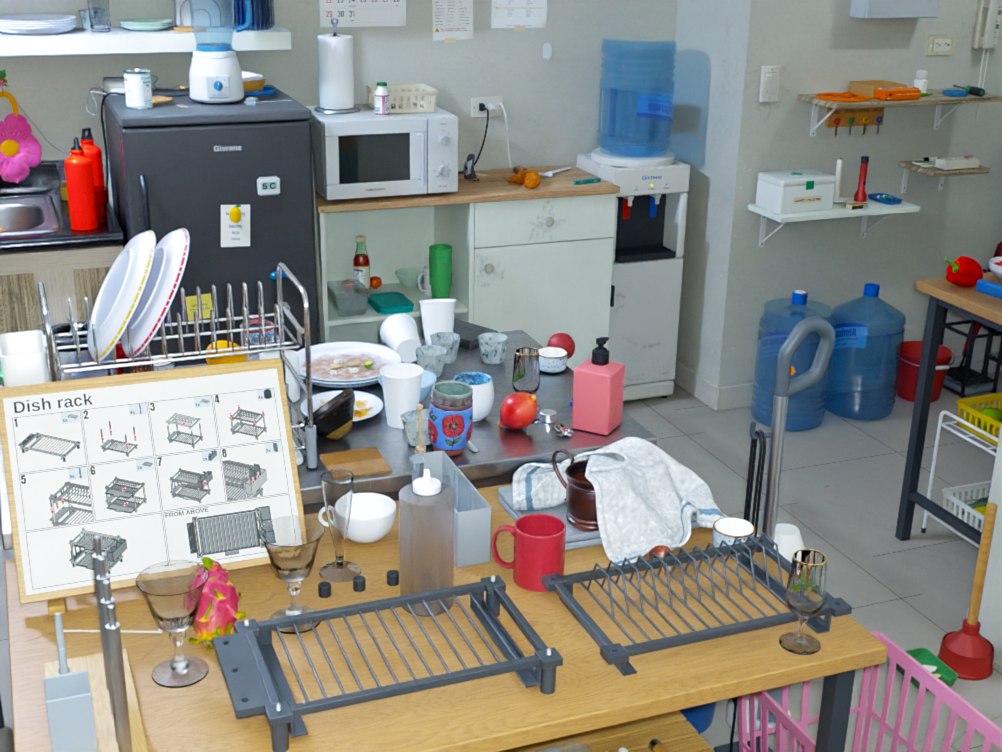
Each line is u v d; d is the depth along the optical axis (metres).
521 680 1.730
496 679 1.761
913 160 4.699
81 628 1.863
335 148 3.967
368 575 2.024
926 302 4.952
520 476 2.363
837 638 1.876
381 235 4.510
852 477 4.213
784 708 2.419
